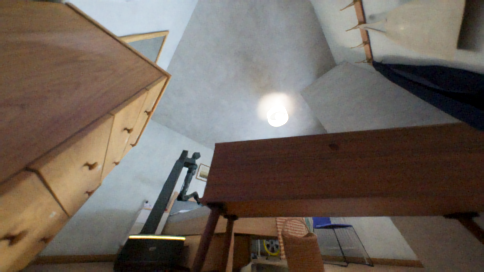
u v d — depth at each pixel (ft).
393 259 5.814
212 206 1.492
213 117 9.672
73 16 1.575
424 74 2.556
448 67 2.273
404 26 2.333
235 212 1.889
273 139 1.995
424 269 4.839
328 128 4.434
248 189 1.478
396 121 3.182
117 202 6.369
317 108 5.271
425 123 2.800
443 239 1.999
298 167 1.587
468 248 1.836
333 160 1.585
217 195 1.481
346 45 4.768
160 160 8.858
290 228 5.175
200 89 7.937
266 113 9.305
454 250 1.898
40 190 1.021
